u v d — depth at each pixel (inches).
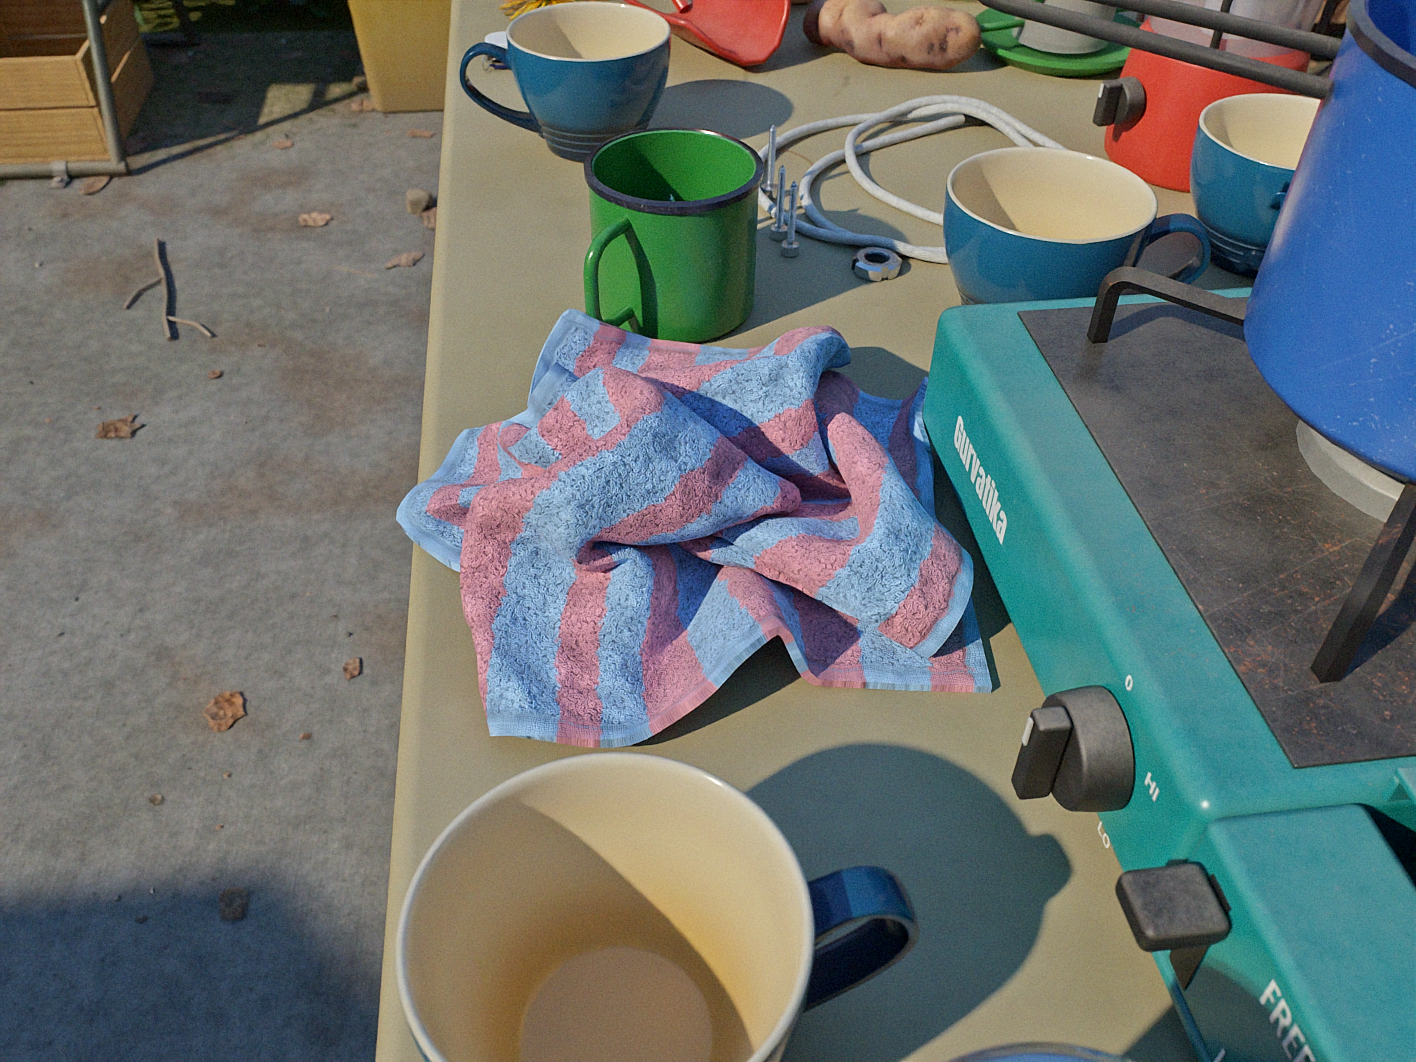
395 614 57.43
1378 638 14.01
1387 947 11.18
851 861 15.16
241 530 61.71
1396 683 13.50
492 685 16.33
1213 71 27.25
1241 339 18.75
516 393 22.56
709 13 36.71
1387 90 12.60
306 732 52.04
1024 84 34.07
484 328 24.21
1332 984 10.90
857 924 14.51
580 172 29.51
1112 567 14.96
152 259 81.99
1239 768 12.68
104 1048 41.75
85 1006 42.86
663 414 16.88
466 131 31.17
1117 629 14.23
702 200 21.77
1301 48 14.81
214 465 65.59
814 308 24.97
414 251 83.37
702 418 18.96
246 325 76.05
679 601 18.10
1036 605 16.32
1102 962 14.19
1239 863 11.84
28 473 64.85
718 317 23.57
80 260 81.73
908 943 12.49
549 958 13.53
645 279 22.80
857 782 16.06
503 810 12.61
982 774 16.19
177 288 79.24
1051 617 15.83
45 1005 42.87
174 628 56.54
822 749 16.46
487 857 12.73
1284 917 11.39
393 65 97.65
